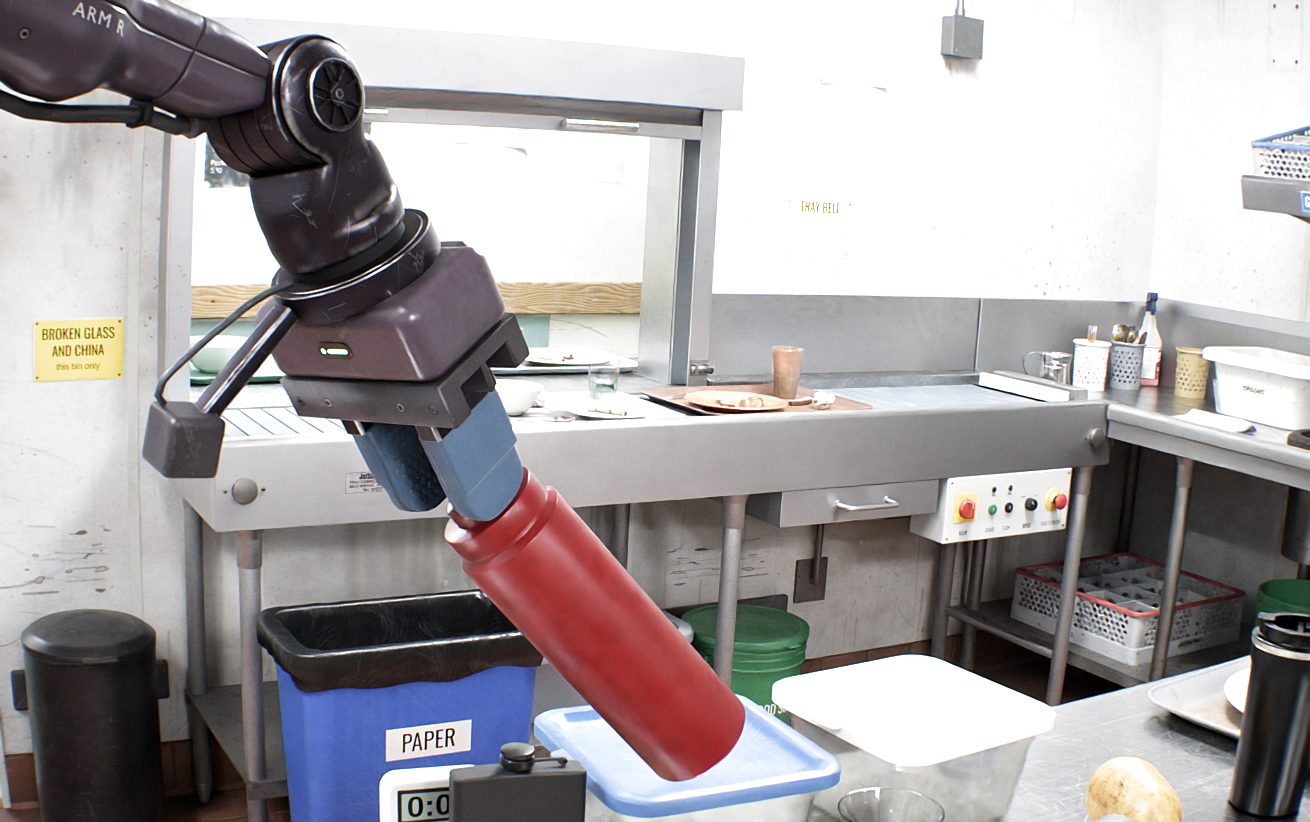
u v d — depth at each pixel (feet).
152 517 9.926
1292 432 11.308
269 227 1.792
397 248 1.829
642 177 18.295
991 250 13.404
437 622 8.981
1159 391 13.977
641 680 2.186
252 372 1.789
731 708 2.289
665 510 12.096
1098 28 13.655
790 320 12.297
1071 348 14.071
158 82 1.556
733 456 10.051
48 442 9.441
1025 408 11.403
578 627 2.133
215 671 10.363
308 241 1.775
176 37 1.558
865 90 12.349
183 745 10.283
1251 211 13.390
